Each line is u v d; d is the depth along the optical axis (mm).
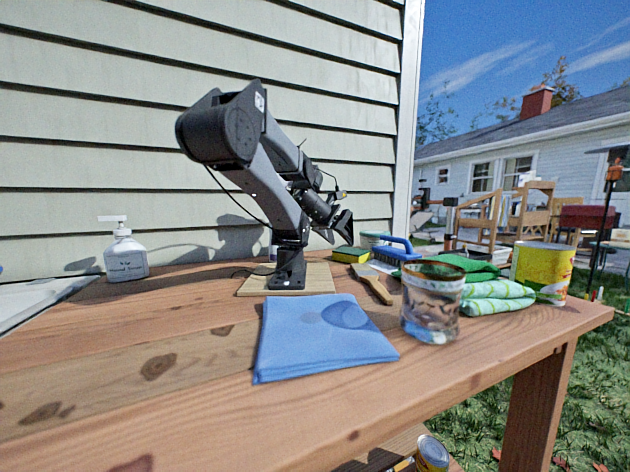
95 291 450
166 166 607
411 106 872
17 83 479
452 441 931
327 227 569
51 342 286
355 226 879
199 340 286
